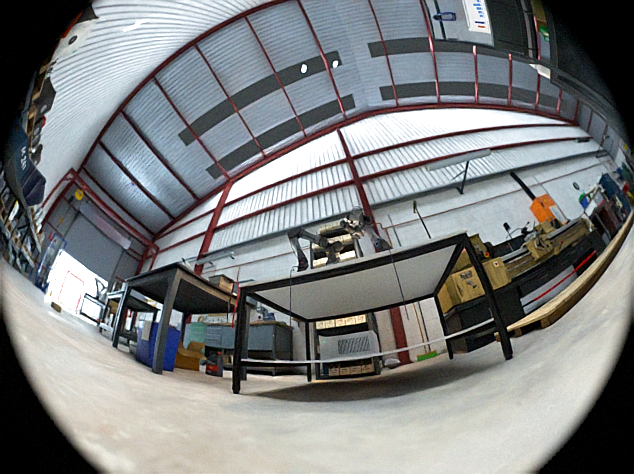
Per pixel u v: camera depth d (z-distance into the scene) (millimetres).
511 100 4321
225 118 6149
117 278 5832
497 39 272
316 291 1356
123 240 6415
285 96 6233
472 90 5088
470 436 128
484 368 524
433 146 4888
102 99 2145
